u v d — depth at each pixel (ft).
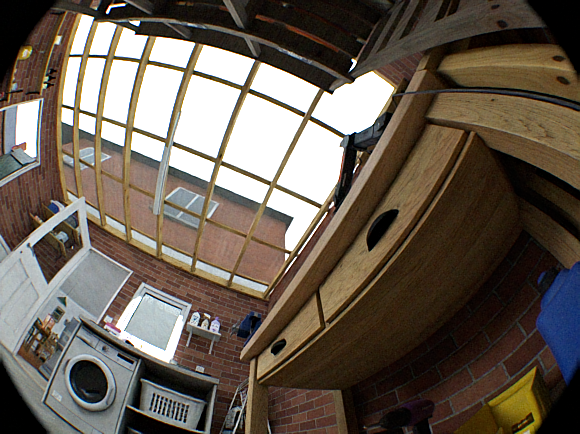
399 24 1.116
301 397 3.671
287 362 1.757
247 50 2.959
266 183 6.464
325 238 1.628
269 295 9.797
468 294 1.417
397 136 1.181
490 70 0.513
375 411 1.943
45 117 3.227
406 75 3.261
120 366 2.822
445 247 1.088
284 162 5.736
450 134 0.871
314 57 2.013
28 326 1.830
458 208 0.951
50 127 3.818
